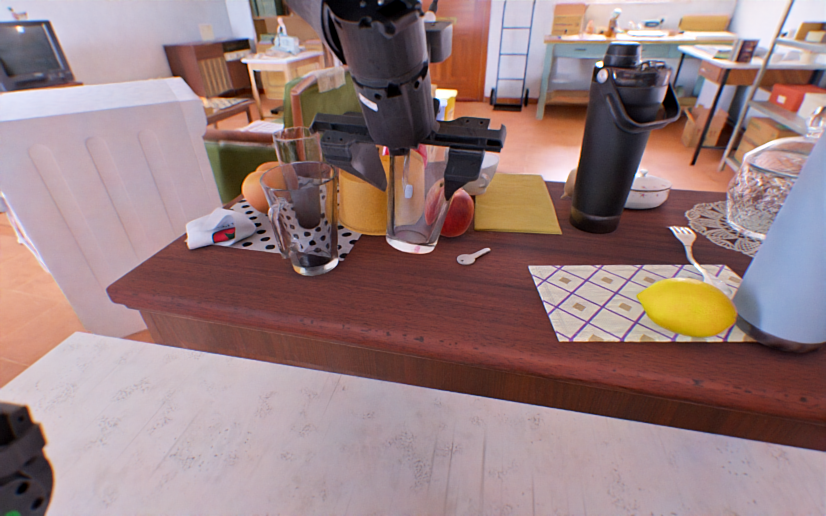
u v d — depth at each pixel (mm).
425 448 315
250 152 2045
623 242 569
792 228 346
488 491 286
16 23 3007
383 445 317
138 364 395
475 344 408
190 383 374
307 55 3720
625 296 463
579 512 273
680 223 613
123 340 424
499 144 325
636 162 530
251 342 513
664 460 302
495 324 431
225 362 395
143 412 348
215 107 3211
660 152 3460
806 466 296
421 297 473
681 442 314
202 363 395
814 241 332
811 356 384
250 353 526
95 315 1559
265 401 355
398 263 536
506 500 281
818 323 356
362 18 235
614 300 458
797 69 2707
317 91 2034
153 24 4601
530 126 4255
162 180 1473
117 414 347
